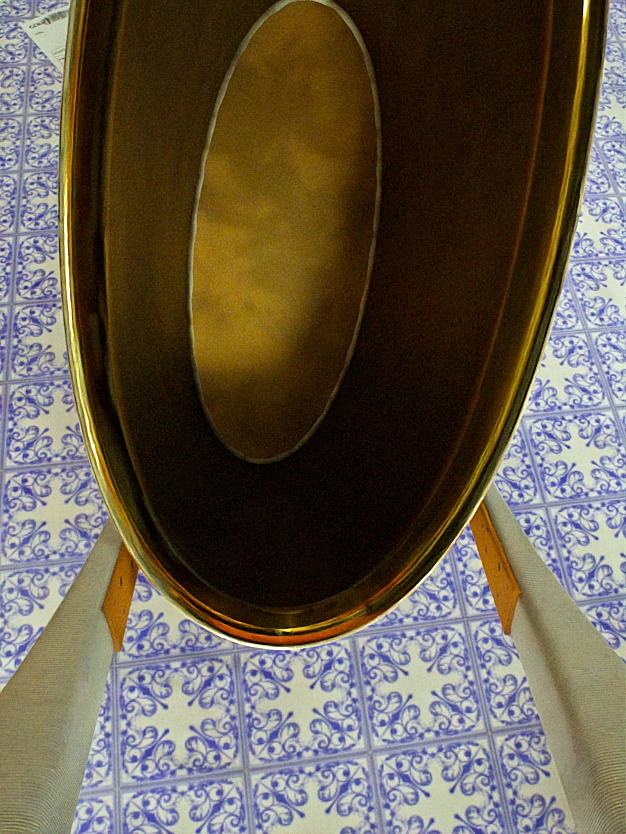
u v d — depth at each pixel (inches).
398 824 12.17
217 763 12.43
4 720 3.44
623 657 13.64
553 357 16.55
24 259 16.87
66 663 3.75
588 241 18.17
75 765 3.52
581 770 3.30
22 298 16.39
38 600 13.46
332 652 13.37
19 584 13.57
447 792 12.44
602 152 19.63
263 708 12.87
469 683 13.27
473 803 12.38
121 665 13.04
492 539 4.65
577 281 17.58
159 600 13.60
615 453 15.56
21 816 3.01
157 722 12.66
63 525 14.12
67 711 3.52
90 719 3.80
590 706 3.45
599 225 18.43
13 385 15.40
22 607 13.38
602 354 16.67
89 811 11.98
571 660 3.70
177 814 12.04
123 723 12.62
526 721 13.03
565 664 3.69
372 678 13.21
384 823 12.17
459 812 12.31
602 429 15.80
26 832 2.97
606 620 13.94
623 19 22.38
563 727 3.53
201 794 12.20
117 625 4.31
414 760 12.64
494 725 12.97
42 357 15.75
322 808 12.22
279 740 12.65
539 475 15.22
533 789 12.54
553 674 3.69
